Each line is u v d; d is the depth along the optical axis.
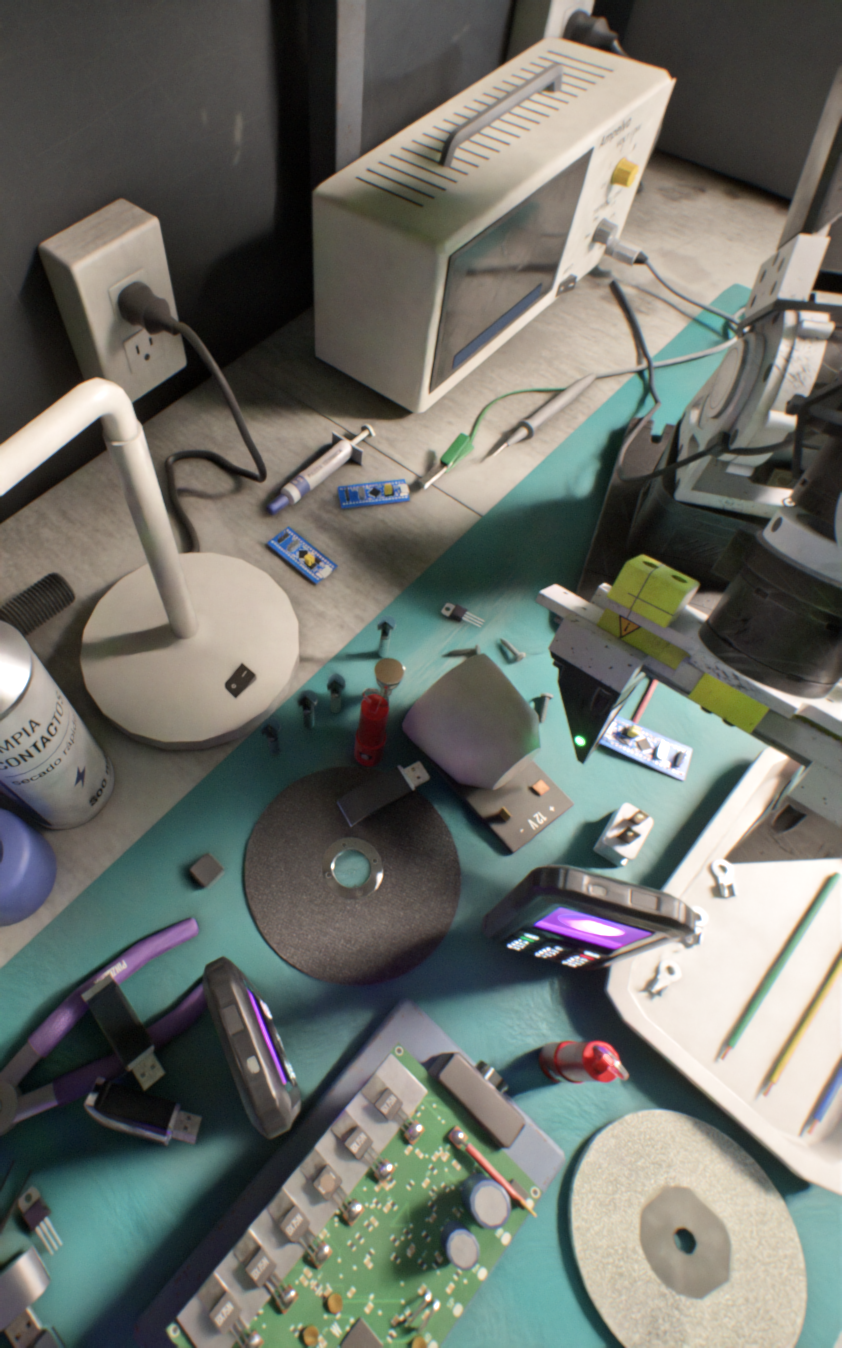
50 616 0.512
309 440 0.596
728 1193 0.333
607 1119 0.354
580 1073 0.315
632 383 0.607
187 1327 0.289
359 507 0.557
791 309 0.349
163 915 0.414
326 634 0.502
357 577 0.525
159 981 0.396
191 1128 0.351
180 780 0.455
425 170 0.513
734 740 0.446
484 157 0.517
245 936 0.405
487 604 0.505
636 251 0.650
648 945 0.302
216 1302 0.291
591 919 0.302
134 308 0.487
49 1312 0.330
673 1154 0.342
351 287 0.545
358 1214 0.303
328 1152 0.315
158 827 0.440
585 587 0.494
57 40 0.407
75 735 0.387
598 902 0.282
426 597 0.512
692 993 0.377
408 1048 0.365
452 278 0.493
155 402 0.632
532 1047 0.371
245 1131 0.360
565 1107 0.358
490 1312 0.321
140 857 0.432
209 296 0.604
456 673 0.404
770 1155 0.344
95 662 0.483
